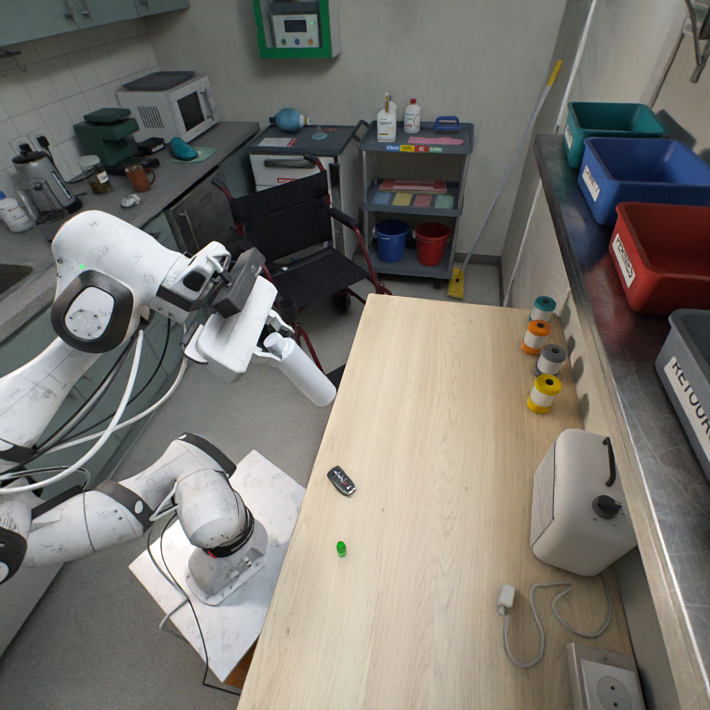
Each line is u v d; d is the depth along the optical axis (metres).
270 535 1.071
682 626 0.271
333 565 0.830
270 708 0.676
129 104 2.153
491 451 1.004
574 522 0.666
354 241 2.824
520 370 1.190
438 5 1.965
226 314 0.508
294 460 1.852
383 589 0.796
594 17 1.409
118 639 1.386
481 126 2.299
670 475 0.340
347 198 2.464
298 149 2.172
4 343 1.231
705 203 0.585
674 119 0.807
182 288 0.518
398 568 0.822
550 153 0.874
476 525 0.877
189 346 0.519
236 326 0.568
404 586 0.798
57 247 0.483
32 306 1.261
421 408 1.105
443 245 2.577
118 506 0.704
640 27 1.020
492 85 2.149
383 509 0.910
